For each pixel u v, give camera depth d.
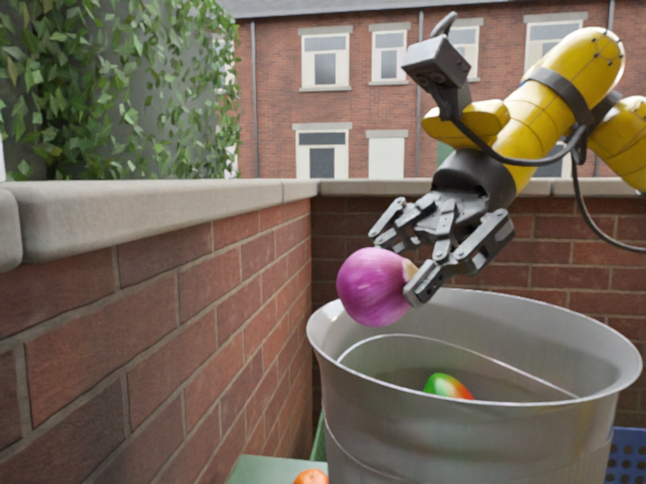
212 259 0.627
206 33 1.429
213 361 0.638
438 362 0.537
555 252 1.280
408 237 0.418
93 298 0.377
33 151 0.811
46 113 0.847
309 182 1.221
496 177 0.384
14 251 0.268
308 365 1.393
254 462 0.650
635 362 0.330
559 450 0.288
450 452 0.290
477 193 0.388
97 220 0.343
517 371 0.491
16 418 0.301
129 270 0.428
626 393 1.308
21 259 0.277
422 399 0.281
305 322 1.329
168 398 0.509
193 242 0.566
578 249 1.269
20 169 0.729
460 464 0.290
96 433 0.384
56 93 0.809
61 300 0.340
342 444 0.355
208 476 0.628
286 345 1.089
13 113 0.729
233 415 0.725
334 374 0.337
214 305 0.637
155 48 1.127
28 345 0.310
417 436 0.297
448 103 0.384
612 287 1.270
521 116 0.409
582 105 0.419
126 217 0.381
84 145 0.841
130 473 0.437
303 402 1.323
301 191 1.113
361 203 1.348
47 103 0.842
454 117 0.384
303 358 1.309
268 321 0.923
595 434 0.300
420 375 0.542
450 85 0.366
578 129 0.424
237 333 0.736
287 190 0.964
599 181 1.211
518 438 0.281
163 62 1.167
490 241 0.345
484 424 0.280
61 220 0.306
